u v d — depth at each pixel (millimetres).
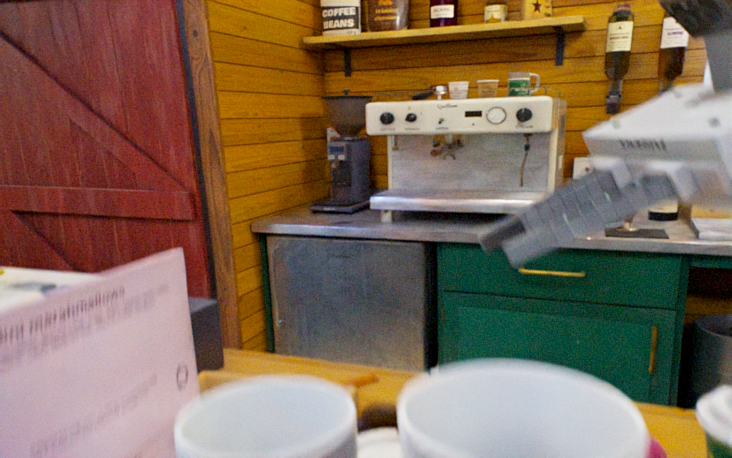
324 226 1929
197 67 1797
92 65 1898
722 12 382
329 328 2066
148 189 1949
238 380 637
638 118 445
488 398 285
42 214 2150
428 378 271
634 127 428
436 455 213
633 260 1656
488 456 289
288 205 2251
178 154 1867
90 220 2075
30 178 2125
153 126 1876
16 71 1995
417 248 1877
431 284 1981
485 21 2091
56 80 1959
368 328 2013
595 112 2143
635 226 1810
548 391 279
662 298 1657
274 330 2149
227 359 762
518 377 283
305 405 323
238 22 1899
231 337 2020
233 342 2023
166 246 1983
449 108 1794
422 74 2314
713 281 2158
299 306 2084
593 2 2061
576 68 2128
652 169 388
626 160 428
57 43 1926
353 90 2424
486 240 417
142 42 1810
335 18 2253
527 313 1795
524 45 2166
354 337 2041
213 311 710
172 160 1882
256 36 1992
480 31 2025
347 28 2243
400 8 2172
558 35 2115
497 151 1953
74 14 1873
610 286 1695
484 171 1984
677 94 456
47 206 2104
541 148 1905
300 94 2280
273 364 743
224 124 1862
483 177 1991
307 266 2031
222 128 1855
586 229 383
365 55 2371
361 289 1983
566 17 1915
